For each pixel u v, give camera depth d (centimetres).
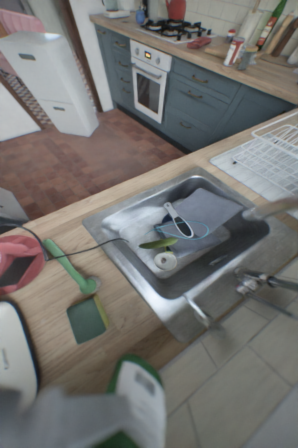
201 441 15.0
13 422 6.5
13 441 6.2
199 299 30.8
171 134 163.0
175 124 148.9
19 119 171.1
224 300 30.8
